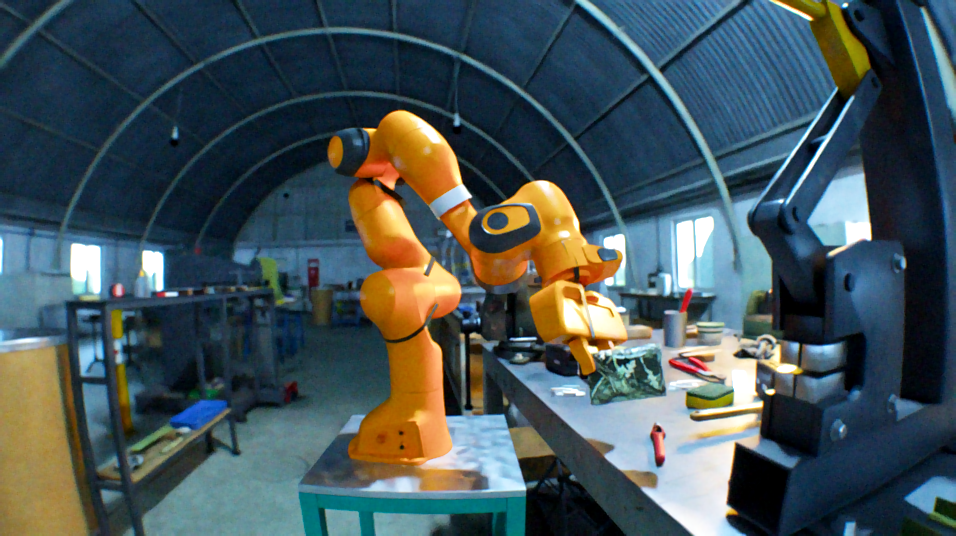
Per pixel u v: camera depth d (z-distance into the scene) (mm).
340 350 5814
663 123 4314
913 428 301
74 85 3875
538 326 485
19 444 877
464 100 7695
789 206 288
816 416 280
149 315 2921
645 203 5607
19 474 857
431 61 6642
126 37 3971
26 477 875
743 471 340
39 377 987
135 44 4185
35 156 3910
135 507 1101
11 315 2274
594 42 4232
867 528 238
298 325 5735
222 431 2430
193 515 1401
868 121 391
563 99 5663
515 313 1259
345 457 728
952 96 1394
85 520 1058
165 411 2666
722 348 1175
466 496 605
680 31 3211
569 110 5771
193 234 9416
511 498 606
